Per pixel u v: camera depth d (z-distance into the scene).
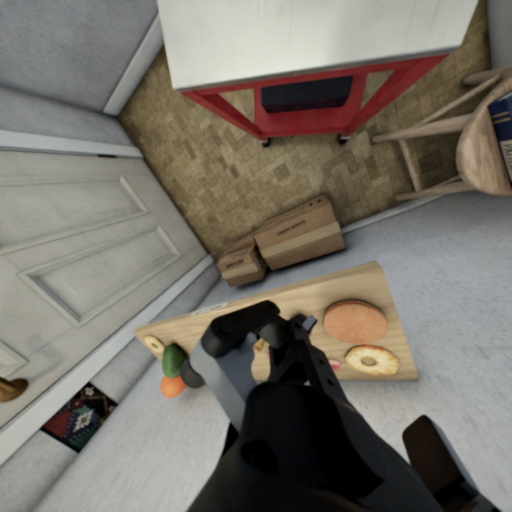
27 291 0.540
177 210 1.209
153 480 0.350
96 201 0.797
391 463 0.053
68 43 0.646
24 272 0.545
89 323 0.634
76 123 0.835
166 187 1.165
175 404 0.491
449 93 0.641
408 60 0.216
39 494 0.444
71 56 0.683
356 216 0.922
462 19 0.181
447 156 0.720
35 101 0.726
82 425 0.540
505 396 0.225
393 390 0.284
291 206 0.993
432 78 0.636
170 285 0.965
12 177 0.593
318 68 0.230
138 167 1.055
